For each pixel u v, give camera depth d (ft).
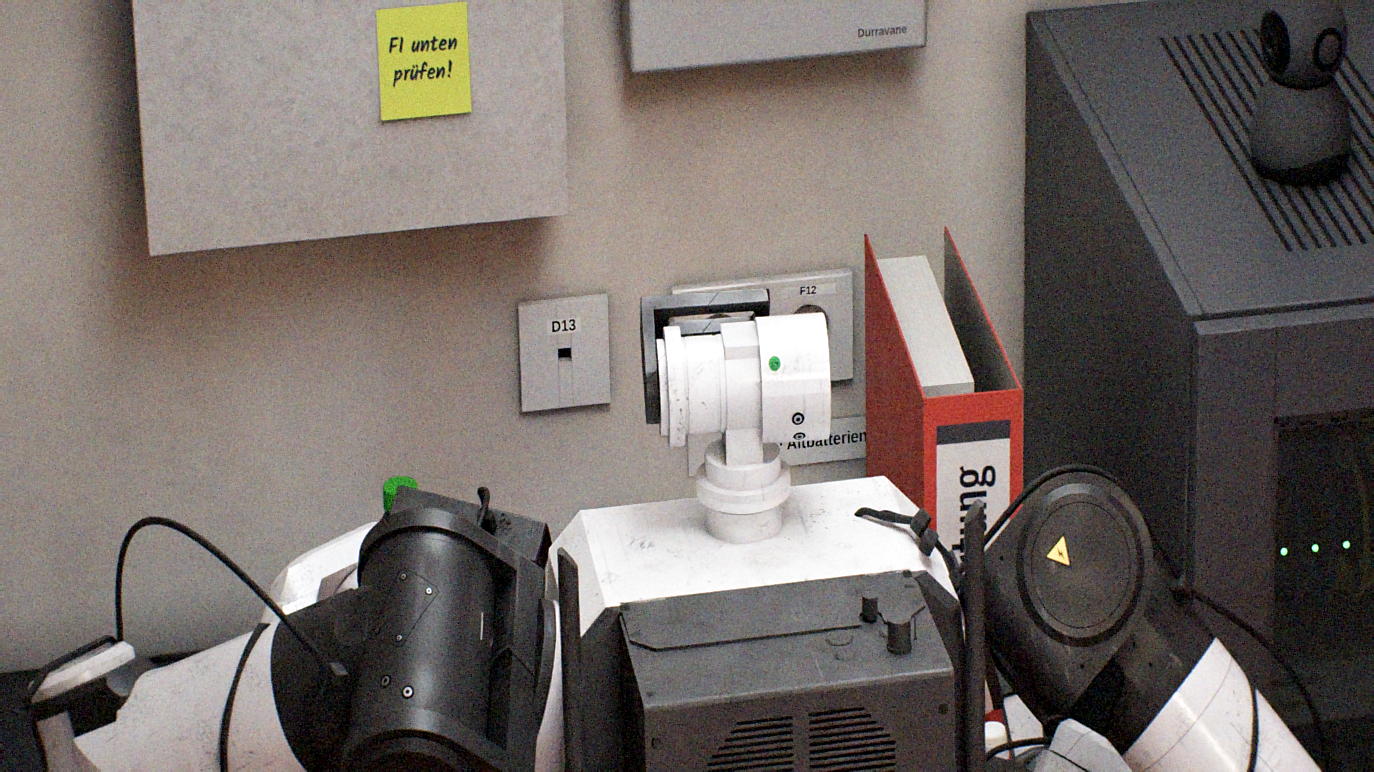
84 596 11.570
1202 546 9.872
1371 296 9.808
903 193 11.550
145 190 10.859
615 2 11.241
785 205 11.508
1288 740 8.610
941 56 11.435
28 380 11.338
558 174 11.018
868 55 11.401
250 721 8.546
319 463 11.548
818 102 11.424
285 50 10.792
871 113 11.458
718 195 11.468
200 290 11.329
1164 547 8.588
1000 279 11.679
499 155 10.975
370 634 8.428
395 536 8.522
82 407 11.387
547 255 11.449
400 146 10.925
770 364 8.454
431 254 11.397
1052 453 11.436
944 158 11.534
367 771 8.304
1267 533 9.888
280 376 11.446
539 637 8.521
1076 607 8.423
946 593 8.443
